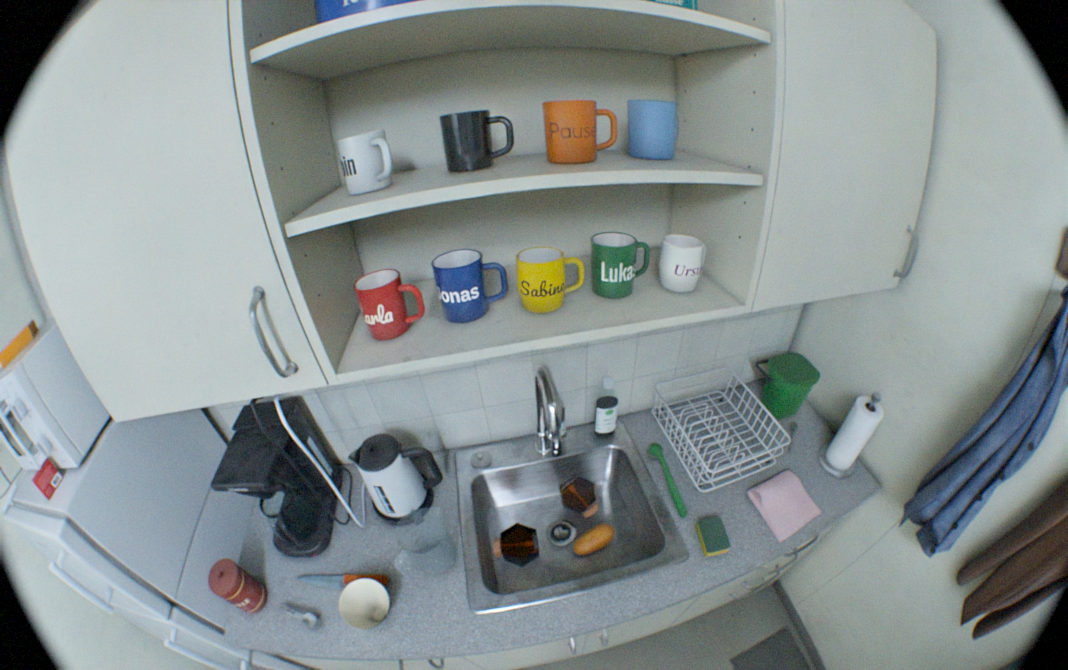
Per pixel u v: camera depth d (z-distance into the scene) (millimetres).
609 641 1030
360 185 449
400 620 668
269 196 346
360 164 431
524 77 573
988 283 411
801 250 559
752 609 1269
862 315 857
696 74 543
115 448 433
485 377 976
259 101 294
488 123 479
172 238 324
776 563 995
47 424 250
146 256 319
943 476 486
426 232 709
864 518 858
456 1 283
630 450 1057
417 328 599
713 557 753
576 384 1059
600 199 745
